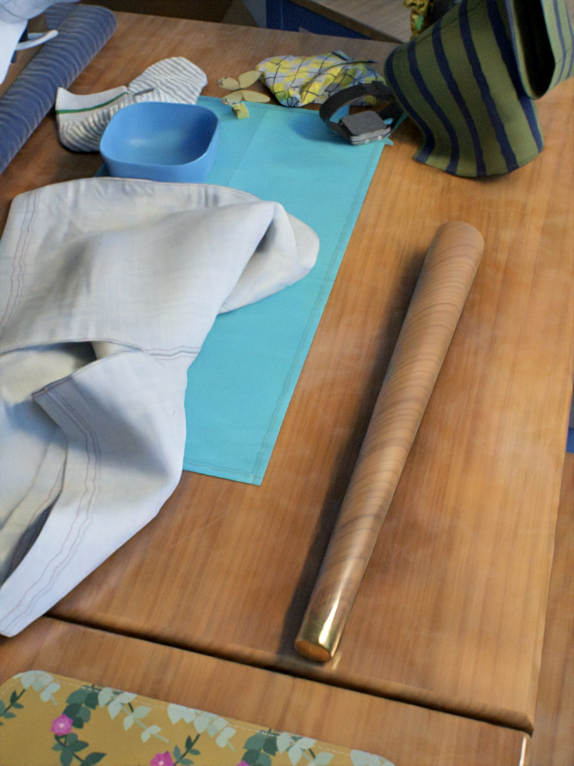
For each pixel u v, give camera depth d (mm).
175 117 963
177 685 605
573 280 843
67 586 633
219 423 742
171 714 588
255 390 764
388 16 1321
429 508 687
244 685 604
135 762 569
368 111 1001
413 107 959
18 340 766
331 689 602
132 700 595
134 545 672
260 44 1123
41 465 715
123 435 701
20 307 824
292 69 1059
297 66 1061
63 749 575
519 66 867
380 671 606
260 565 659
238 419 745
